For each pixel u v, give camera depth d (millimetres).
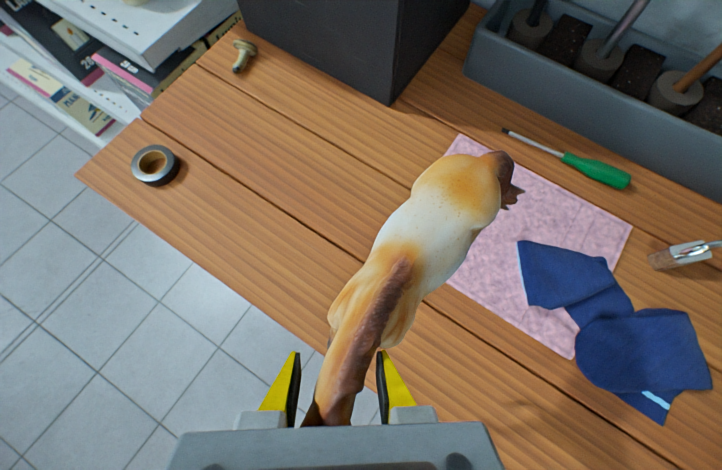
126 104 1007
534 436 421
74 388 1240
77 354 1278
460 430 93
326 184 528
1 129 1582
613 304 469
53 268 1379
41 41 885
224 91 583
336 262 489
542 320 461
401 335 186
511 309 466
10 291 1349
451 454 85
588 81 485
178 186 525
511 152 550
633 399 432
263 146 549
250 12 575
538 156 548
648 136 497
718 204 524
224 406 1225
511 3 573
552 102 539
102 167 534
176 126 559
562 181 534
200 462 83
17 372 1257
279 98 579
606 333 450
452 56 613
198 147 547
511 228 503
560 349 450
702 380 429
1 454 1177
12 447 1184
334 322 190
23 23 843
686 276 488
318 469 69
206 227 504
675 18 521
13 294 1345
